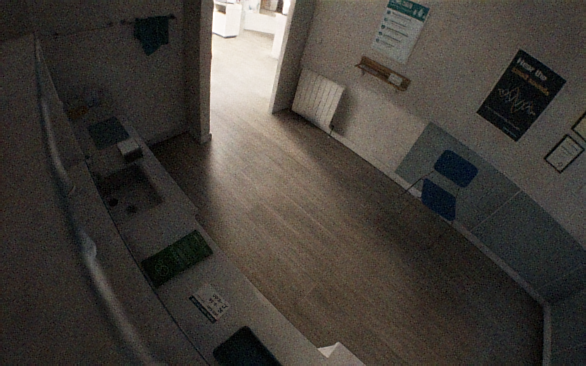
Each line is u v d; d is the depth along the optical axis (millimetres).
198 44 1711
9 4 188
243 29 6529
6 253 62
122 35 1423
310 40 2613
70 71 1292
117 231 372
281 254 1785
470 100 1741
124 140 1239
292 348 569
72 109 1279
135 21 1374
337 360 718
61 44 1133
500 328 1562
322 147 2863
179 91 2170
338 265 1807
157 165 1163
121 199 1113
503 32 1286
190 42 1775
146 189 1192
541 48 1125
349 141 2925
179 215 785
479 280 1916
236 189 2140
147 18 1419
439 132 2087
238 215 1953
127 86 1727
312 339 1385
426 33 1738
